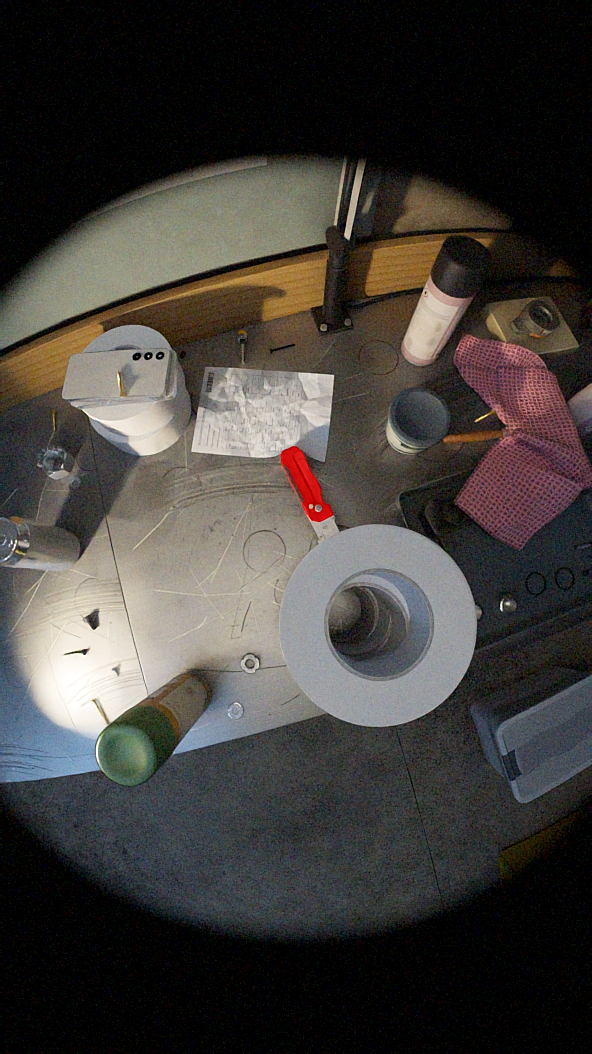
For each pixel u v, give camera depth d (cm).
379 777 131.1
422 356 51.3
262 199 33.9
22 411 53.6
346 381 53.6
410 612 29.5
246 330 54.8
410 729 133.2
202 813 129.7
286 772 131.6
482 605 49.3
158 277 40.5
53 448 50.1
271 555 50.7
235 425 52.8
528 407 50.8
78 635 49.5
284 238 40.1
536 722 107.8
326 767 131.7
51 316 39.9
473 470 49.4
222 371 53.9
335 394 53.4
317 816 129.5
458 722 133.3
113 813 129.4
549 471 45.8
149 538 51.1
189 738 47.9
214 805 130.1
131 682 48.7
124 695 48.5
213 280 44.9
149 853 127.5
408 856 127.0
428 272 52.1
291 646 24.8
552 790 129.2
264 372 53.8
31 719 48.1
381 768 131.5
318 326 53.9
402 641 30.3
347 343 54.4
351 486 51.8
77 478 52.0
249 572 50.4
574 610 46.8
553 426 48.0
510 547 50.2
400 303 55.3
